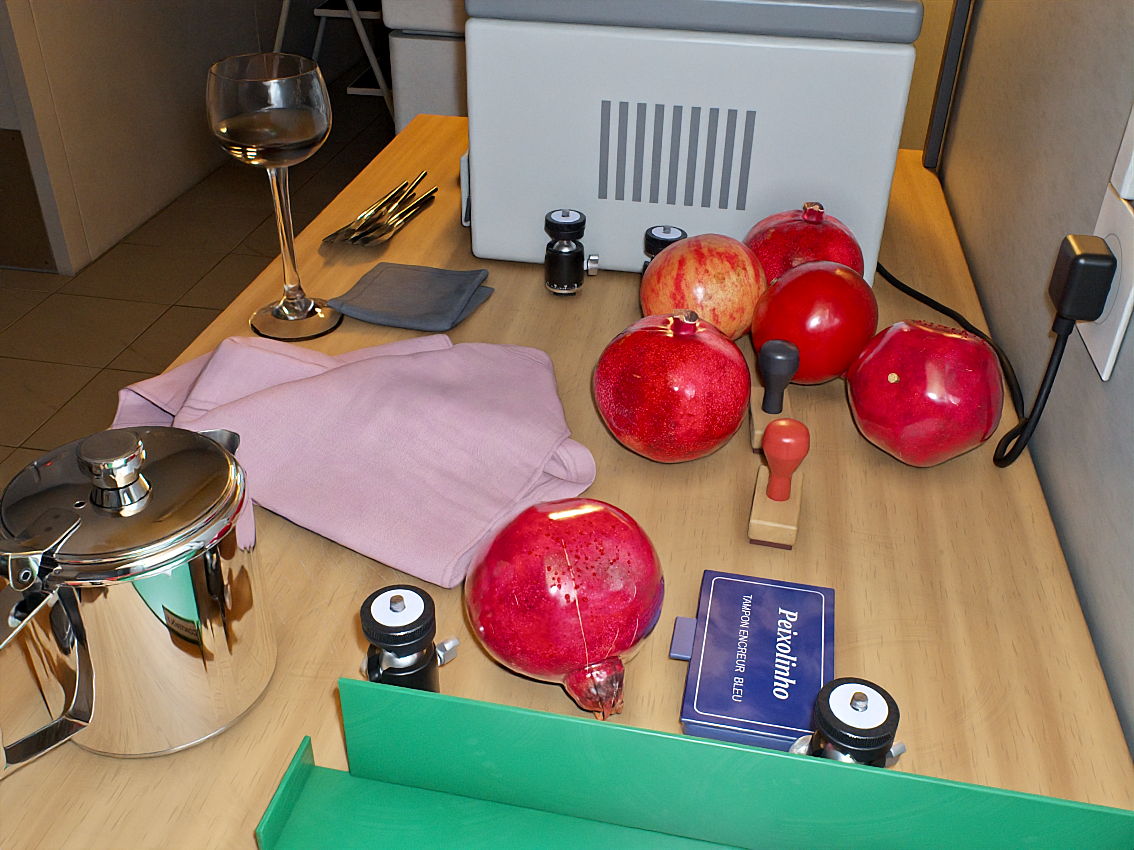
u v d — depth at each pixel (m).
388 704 0.441
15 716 0.500
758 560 0.605
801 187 0.845
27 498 0.448
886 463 0.688
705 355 0.631
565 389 0.758
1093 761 0.490
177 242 2.820
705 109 0.826
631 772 0.434
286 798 0.447
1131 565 0.529
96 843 0.444
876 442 0.674
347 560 0.598
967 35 1.093
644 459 0.687
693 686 0.504
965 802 0.405
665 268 0.752
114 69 2.708
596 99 0.836
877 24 0.772
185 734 0.478
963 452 0.662
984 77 0.990
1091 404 0.611
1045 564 0.607
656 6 0.792
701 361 0.628
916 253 0.970
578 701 0.490
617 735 0.424
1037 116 0.793
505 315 0.852
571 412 0.732
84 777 0.472
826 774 0.412
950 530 0.631
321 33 3.596
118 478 0.447
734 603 0.553
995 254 0.875
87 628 0.435
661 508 0.644
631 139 0.848
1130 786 0.479
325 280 0.899
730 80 0.811
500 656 0.491
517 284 0.900
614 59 0.817
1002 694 0.523
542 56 0.826
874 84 0.795
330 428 0.654
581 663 0.481
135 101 2.816
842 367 0.719
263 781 0.472
